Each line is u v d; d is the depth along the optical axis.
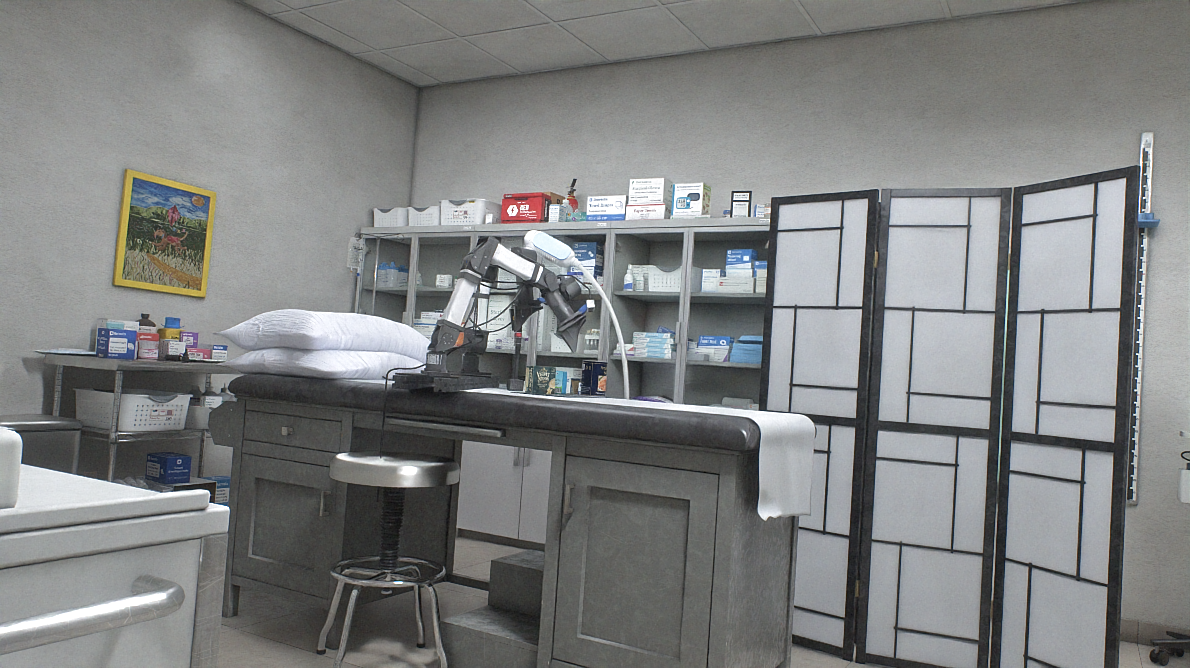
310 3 4.406
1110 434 2.609
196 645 0.663
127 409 3.497
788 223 3.356
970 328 3.003
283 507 3.004
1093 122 3.761
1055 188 2.829
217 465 4.450
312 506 2.937
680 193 4.243
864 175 4.223
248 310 4.576
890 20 4.138
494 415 2.544
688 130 4.697
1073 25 3.823
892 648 3.031
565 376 2.920
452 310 2.747
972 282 3.009
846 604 3.094
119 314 3.969
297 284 4.852
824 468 3.193
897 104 4.169
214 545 0.673
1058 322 2.791
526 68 5.157
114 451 3.417
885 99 4.198
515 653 2.532
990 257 2.994
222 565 0.680
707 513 2.239
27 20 3.580
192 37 4.232
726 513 2.211
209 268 4.364
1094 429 2.655
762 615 2.461
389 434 3.024
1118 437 2.577
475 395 2.628
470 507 4.691
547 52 4.869
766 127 4.482
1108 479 2.604
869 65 4.246
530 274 2.871
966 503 2.975
